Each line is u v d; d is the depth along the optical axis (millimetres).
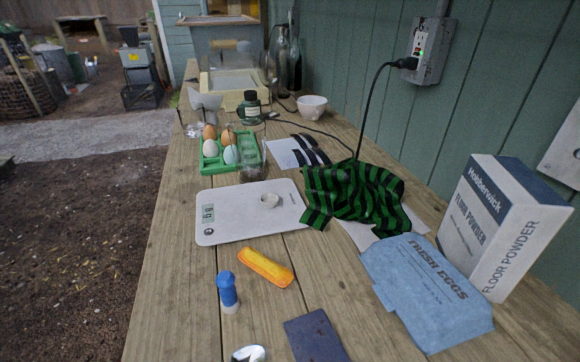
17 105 3266
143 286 424
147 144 2780
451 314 307
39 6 6225
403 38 647
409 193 617
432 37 509
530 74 400
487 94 467
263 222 516
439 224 532
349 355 339
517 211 305
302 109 960
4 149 2722
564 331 361
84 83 4862
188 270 448
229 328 369
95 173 2327
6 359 1125
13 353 1144
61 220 1833
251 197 582
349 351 343
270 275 421
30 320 1261
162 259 468
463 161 534
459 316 306
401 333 361
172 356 341
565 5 350
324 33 1076
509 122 439
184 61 4250
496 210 330
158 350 347
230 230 499
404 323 337
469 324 309
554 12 362
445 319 303
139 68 4125
